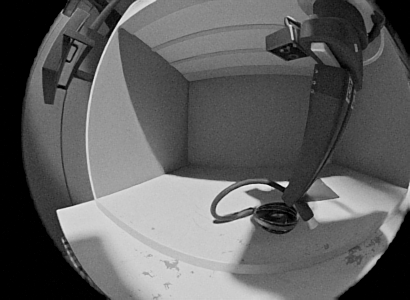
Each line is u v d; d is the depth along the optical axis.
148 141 0.332
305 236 0.098
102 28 1.559
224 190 0.131
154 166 0.351
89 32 0.397
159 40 0.277
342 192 0.170
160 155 0.385
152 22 0.199
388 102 0.098
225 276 0.076
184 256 0.092
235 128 0.530
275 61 0.405
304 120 0.464
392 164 0.080
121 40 0.187
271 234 0.121
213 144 0.549
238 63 0.444
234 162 0.526
